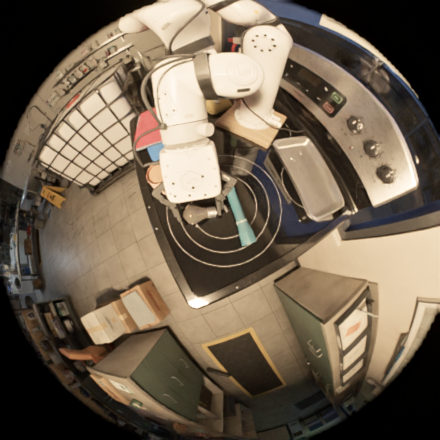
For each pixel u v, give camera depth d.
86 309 1.170
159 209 0.339
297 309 0.724
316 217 0.308
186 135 0.163
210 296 0.305
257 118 0.327
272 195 0.344
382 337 0.233
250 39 0.096
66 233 1.356
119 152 1.104
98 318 0.650
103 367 0.372
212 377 1.067
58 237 1.342
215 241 0.327
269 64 0.150
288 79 0.263
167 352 0.851
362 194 0.289
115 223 1.381
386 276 0.301
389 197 0.182
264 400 0.918
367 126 0.160
